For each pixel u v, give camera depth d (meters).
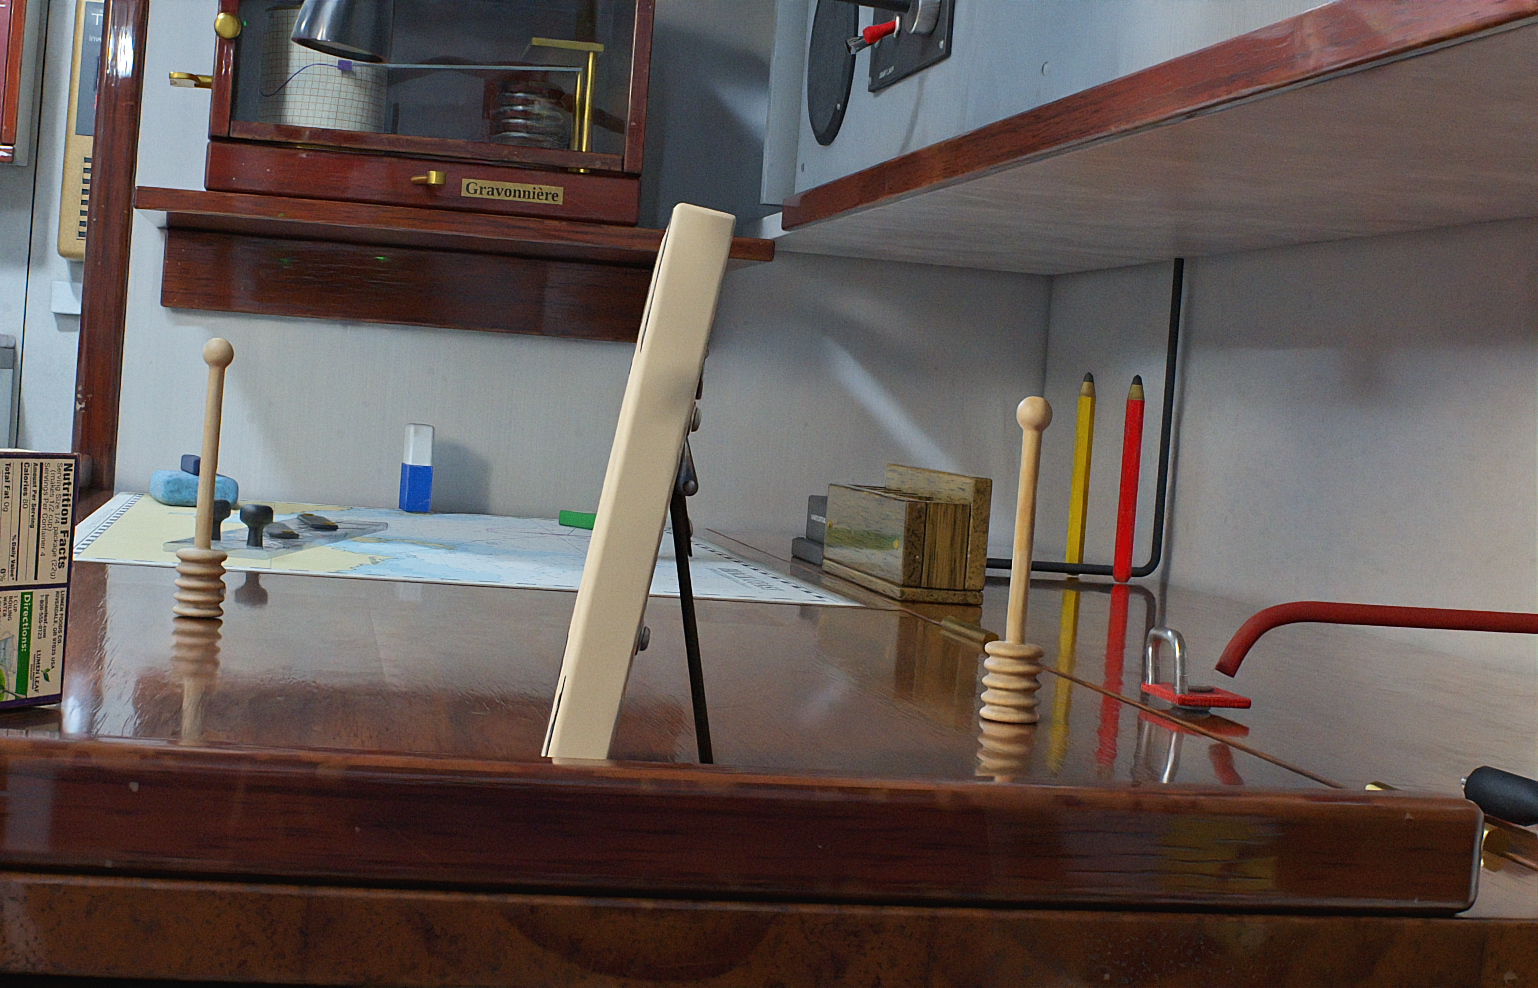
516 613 0.999
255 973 0.438
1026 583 0.762
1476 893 0.488
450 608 0.999
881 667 0.896
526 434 1.743
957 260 1.727
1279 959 0.478
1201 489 1.482
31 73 3.102
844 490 1.355
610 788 0.450
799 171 1.556
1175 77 0.847
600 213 1.561
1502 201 1.031
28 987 0.432
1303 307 1.343
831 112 1.448
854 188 1.356
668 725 0.694
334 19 1.169
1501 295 1.113
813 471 1.787
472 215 1.530
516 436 1.742
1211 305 1.485
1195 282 1.515
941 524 1.217
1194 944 0.475
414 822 0.442
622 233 1.549
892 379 1.795
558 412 1.747
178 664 0.745
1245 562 1.403
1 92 2.967
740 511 1.777
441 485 1.733
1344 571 1.267
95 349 1.673
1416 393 1.196
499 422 1.739
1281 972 0.479
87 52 3.046
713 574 1.304
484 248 1.661
